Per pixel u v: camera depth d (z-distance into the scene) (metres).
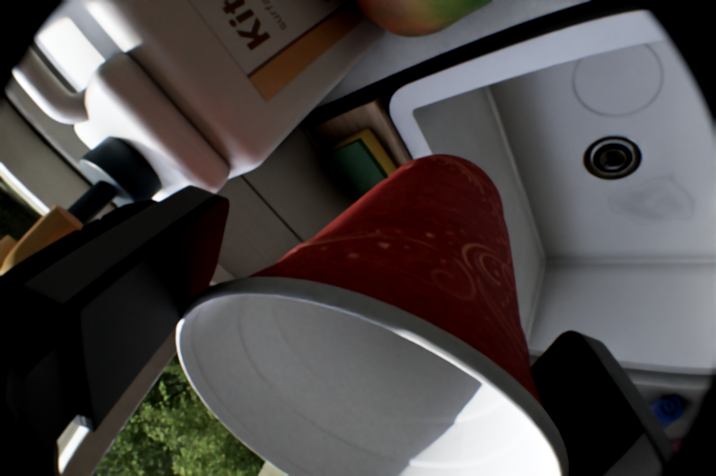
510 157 0.597
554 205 0.635
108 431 0.267
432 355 0.114
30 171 0.231
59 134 0.234
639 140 0.464
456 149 0.443
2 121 0.211
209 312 0.066
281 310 0.096
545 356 0.072
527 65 0.273
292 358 0.102
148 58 0.158
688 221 0.512
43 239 0.070
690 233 0.525
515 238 0.614
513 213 0.607
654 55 0.365
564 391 0.063
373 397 0.105
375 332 0.123
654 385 0.513
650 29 0.201
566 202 0.617
